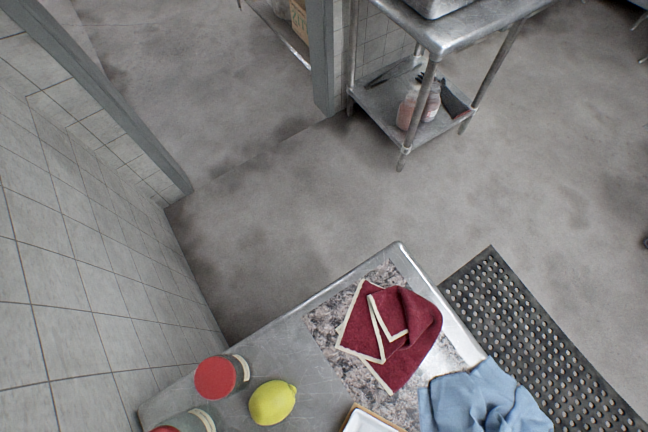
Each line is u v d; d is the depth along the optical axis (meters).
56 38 0.861
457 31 1.014
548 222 1.684
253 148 1.906
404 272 0.705
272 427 0.590
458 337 0.647
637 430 1.294
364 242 1.665
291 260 1.636
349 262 1.626
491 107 2.003
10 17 0.790
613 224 1.671
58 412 0.469
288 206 1.753
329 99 1.832
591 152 1.859
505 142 1.894
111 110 1.114
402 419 0.589
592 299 1.516
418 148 1.882
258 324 1.516
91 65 1.028
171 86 2.137
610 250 1.613
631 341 1.436
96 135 1.164
